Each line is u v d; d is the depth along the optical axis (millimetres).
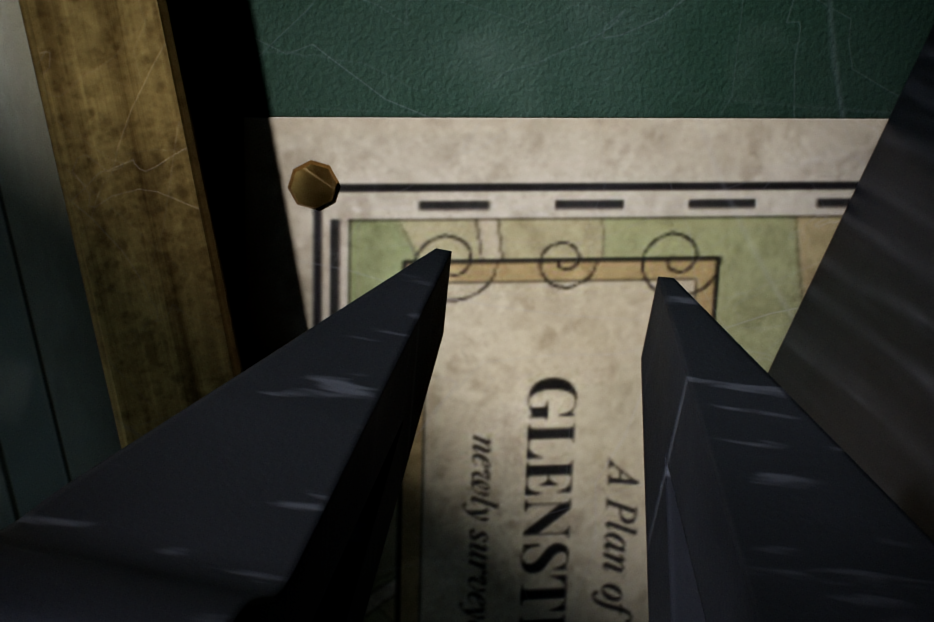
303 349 134
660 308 152
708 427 130
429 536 314
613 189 299
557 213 299
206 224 269
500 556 317
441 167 293
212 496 114
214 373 276
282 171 288
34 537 106
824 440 130
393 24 284
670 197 302
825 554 116
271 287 294
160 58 259
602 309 306
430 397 305
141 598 93
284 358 132
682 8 292
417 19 285
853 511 121
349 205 292
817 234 309
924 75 296
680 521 141
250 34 280
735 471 125
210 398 125
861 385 279
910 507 253
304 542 110
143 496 113
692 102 298
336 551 123
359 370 132
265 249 291
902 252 282
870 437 271
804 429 131
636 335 309
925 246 275
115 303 270
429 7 284
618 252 303
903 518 121
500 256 299
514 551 318
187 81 281
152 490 114
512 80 291
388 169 291
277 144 286
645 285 306
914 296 273
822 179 306
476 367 305
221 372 276
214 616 93
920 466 254
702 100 298
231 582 104
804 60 299
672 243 305
